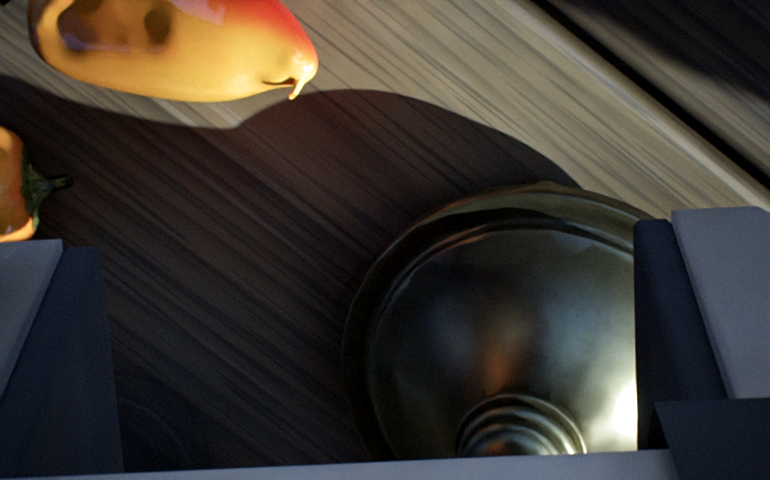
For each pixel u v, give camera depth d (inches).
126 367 26.48
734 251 4.18
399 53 23.87
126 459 24.72
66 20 22.96
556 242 23.35
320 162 24.67
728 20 22.80
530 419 22.57
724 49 22.94
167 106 24.85
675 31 22.99
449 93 23.93
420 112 24.11
